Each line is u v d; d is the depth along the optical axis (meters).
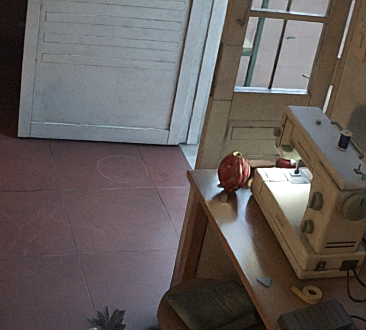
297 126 1.760
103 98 3.443
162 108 3.531
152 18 3.263
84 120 3.489
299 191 1.862
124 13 3.224
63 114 3.450
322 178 1.604
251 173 2.029
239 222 1.839
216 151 2.256
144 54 3.356
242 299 1.983
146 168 3.434
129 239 2.935
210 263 2.537
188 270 2.162
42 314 2.466
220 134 2.225
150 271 2.782
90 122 3.501
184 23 3.305
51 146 3.455
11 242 2.777
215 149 2.251
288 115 1.812
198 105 3.593
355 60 2.102
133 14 3.235
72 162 3.364
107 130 3.528
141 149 3.577
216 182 1.987
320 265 1.641
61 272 2.681
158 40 3.329
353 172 1.584
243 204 1.915
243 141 2.282
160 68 3.408
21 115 3.394
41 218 2.949
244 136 2.269
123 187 3.258
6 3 5.085
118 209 3.103
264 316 1.552
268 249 1.759
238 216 1.862
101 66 3.349
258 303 1.582
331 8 2.098
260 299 1.590
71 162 3.362
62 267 2.707
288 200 1.815
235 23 2.026
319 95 2.250
